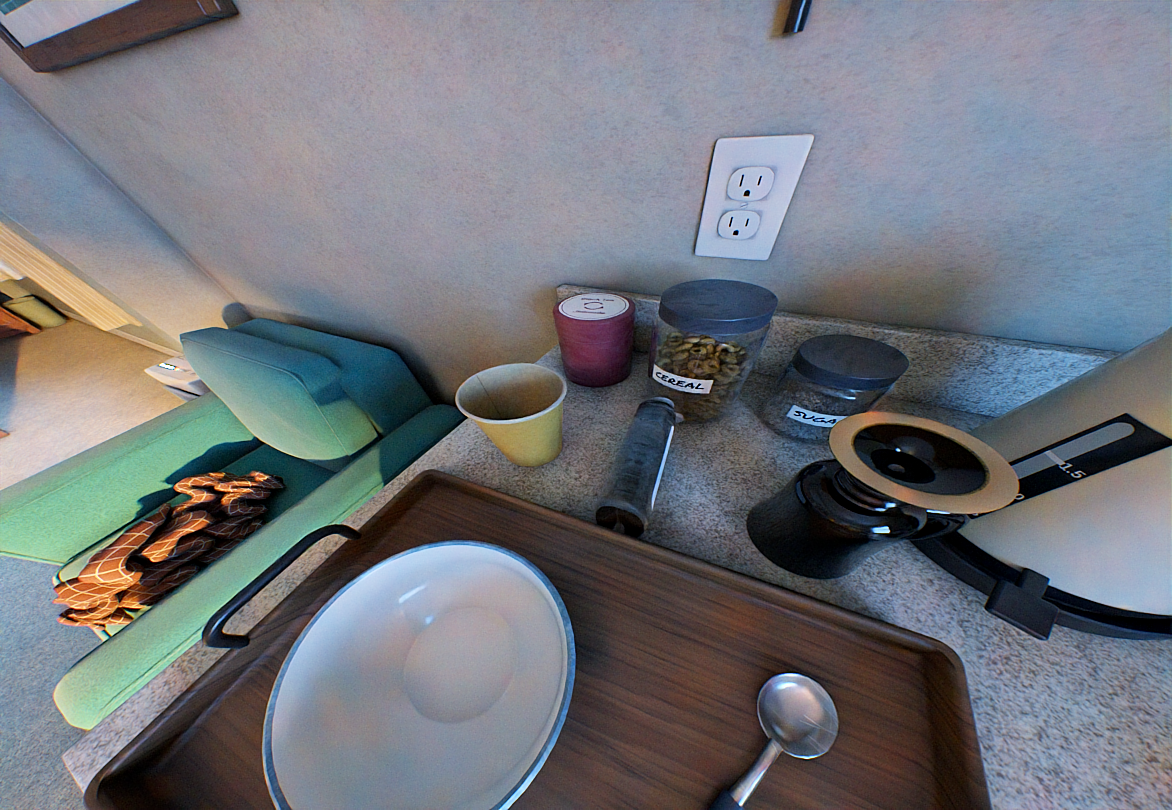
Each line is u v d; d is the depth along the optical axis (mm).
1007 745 191
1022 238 268
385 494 347
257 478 854
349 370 716
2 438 1785
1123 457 175
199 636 537
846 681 210
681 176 329
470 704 209
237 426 1007
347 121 431
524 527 301
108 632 691
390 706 206
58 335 2713
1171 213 231
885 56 229
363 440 813
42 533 777
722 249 361
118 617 668
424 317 705
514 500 294
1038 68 210
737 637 230
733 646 227
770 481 327
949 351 335
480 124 368
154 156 658
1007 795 178
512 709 200
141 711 229
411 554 230
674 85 282
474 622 242
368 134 433
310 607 260
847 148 269
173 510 791
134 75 518
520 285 526
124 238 856
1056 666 214
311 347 791
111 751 215
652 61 277
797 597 224
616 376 441
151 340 2274
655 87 288
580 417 411
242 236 754
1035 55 207
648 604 249
